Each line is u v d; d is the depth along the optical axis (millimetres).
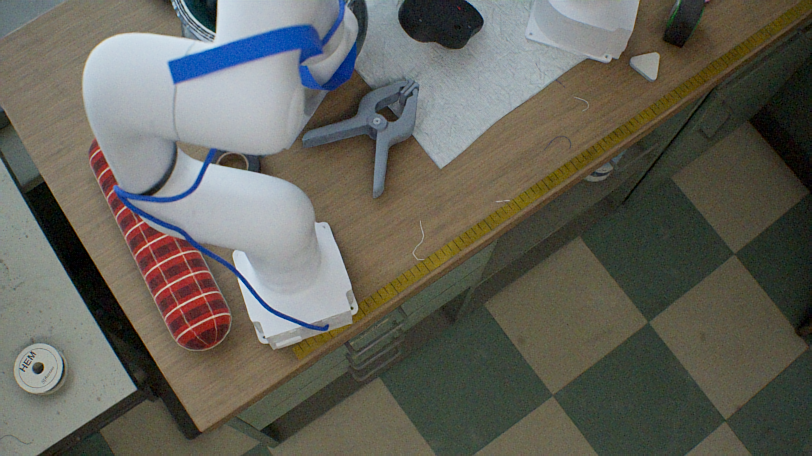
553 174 1094
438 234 1064
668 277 1995
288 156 1094
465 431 1865
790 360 1934
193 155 1091
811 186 2060
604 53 1148
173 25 1154
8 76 1123
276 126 597
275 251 791
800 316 1971
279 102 591
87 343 1146
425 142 1104
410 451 1848
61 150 1088
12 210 1207
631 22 1087
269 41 582
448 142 1105
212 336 967
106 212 1062
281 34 584
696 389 1907
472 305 1851
